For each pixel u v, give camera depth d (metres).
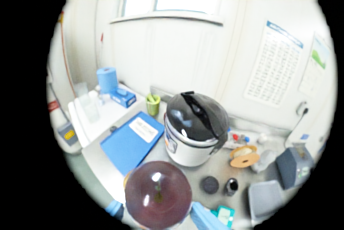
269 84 0.403
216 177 0.244
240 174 0.249
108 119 0.379
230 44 0.416
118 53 0.686
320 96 0.244
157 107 0.488
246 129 0.509
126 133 0.309
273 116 0.451
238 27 0.373
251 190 0.172
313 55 0.222
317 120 0.281
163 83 0.621
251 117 0.507
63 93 0.278
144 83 0.684
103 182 0.106
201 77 0.523
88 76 0.827
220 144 0.193
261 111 0.472
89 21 0.593
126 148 0.251
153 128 0.390
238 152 0.275
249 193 0.152
